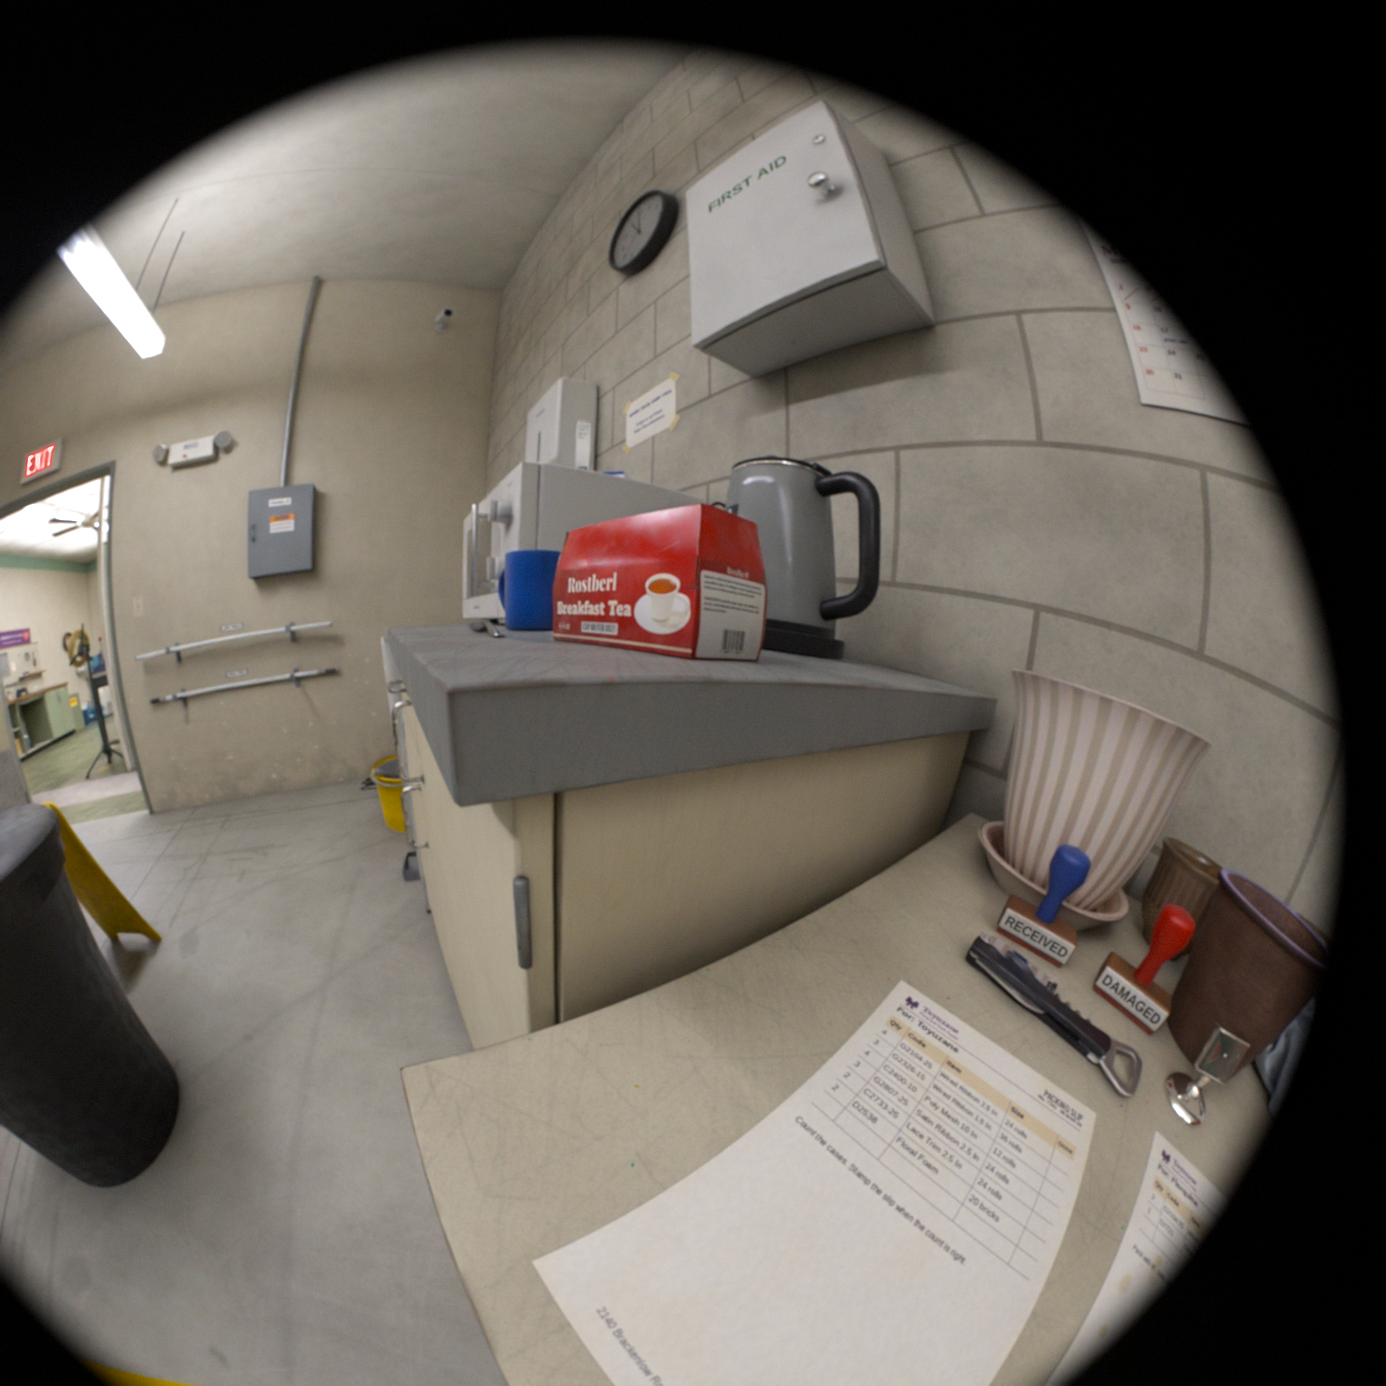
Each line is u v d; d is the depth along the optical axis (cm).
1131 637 18.9
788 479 34.4
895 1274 5.8
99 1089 33.9
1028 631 30.2
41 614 299.3
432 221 79.0
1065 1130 7.5
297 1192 48.7
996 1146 8.5
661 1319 6.1
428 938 124.1
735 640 21.4
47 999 28.7
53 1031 28.1
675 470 76.9
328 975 104.2
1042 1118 8.6
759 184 17.7
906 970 18.8
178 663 164.2
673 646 20.8
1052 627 27.3
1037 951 17.6
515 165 49.9
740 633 21.4
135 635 144.3
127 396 79.8
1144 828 13.2
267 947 109.3
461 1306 36.5
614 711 13.2
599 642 25.7
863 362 34.2
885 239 14.4
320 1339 23.9
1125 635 19.5
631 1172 10.9
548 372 117.6
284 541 163.9
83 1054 33.0
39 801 175.3
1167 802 11.6
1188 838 15.1
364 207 57.5
